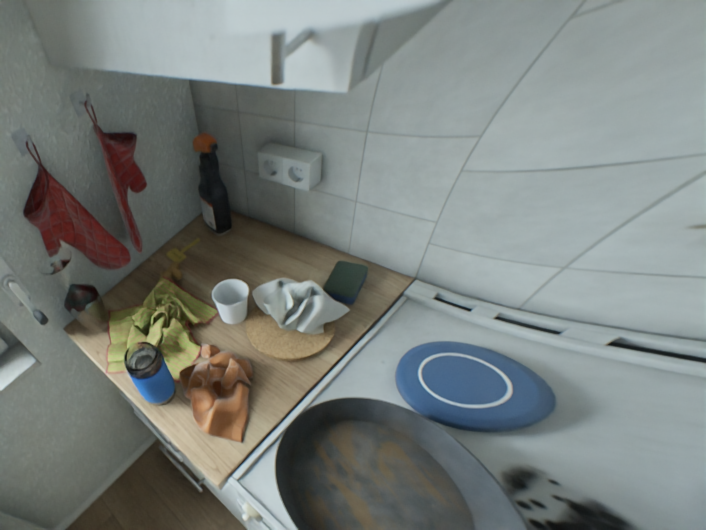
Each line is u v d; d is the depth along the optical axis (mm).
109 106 850
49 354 1102
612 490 587
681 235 593
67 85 775
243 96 848
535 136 578
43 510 1485
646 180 571
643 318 665
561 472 599
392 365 740
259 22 224
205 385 775
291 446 681
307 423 689
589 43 530
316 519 616
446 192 670
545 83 552
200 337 908
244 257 1020
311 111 750
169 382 787
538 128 573
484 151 609
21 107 744
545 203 614
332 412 687
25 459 1269
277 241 1017
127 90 858
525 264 674
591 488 589
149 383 746
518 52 549
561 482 594
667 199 576
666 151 554
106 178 934
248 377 802
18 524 1326
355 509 608
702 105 532
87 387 1281
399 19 347
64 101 787
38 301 988
